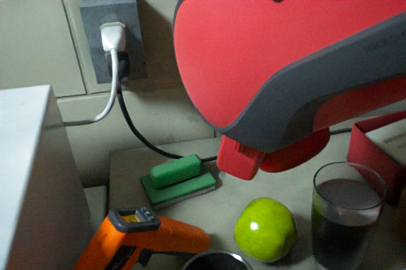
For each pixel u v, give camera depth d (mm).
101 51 618
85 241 650
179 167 659
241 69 173
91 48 613
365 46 119
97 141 765
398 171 601
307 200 657
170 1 640
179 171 659
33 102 540
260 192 675
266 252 530
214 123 213
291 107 165
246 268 460
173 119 763
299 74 146
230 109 191
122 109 564
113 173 729
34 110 525
